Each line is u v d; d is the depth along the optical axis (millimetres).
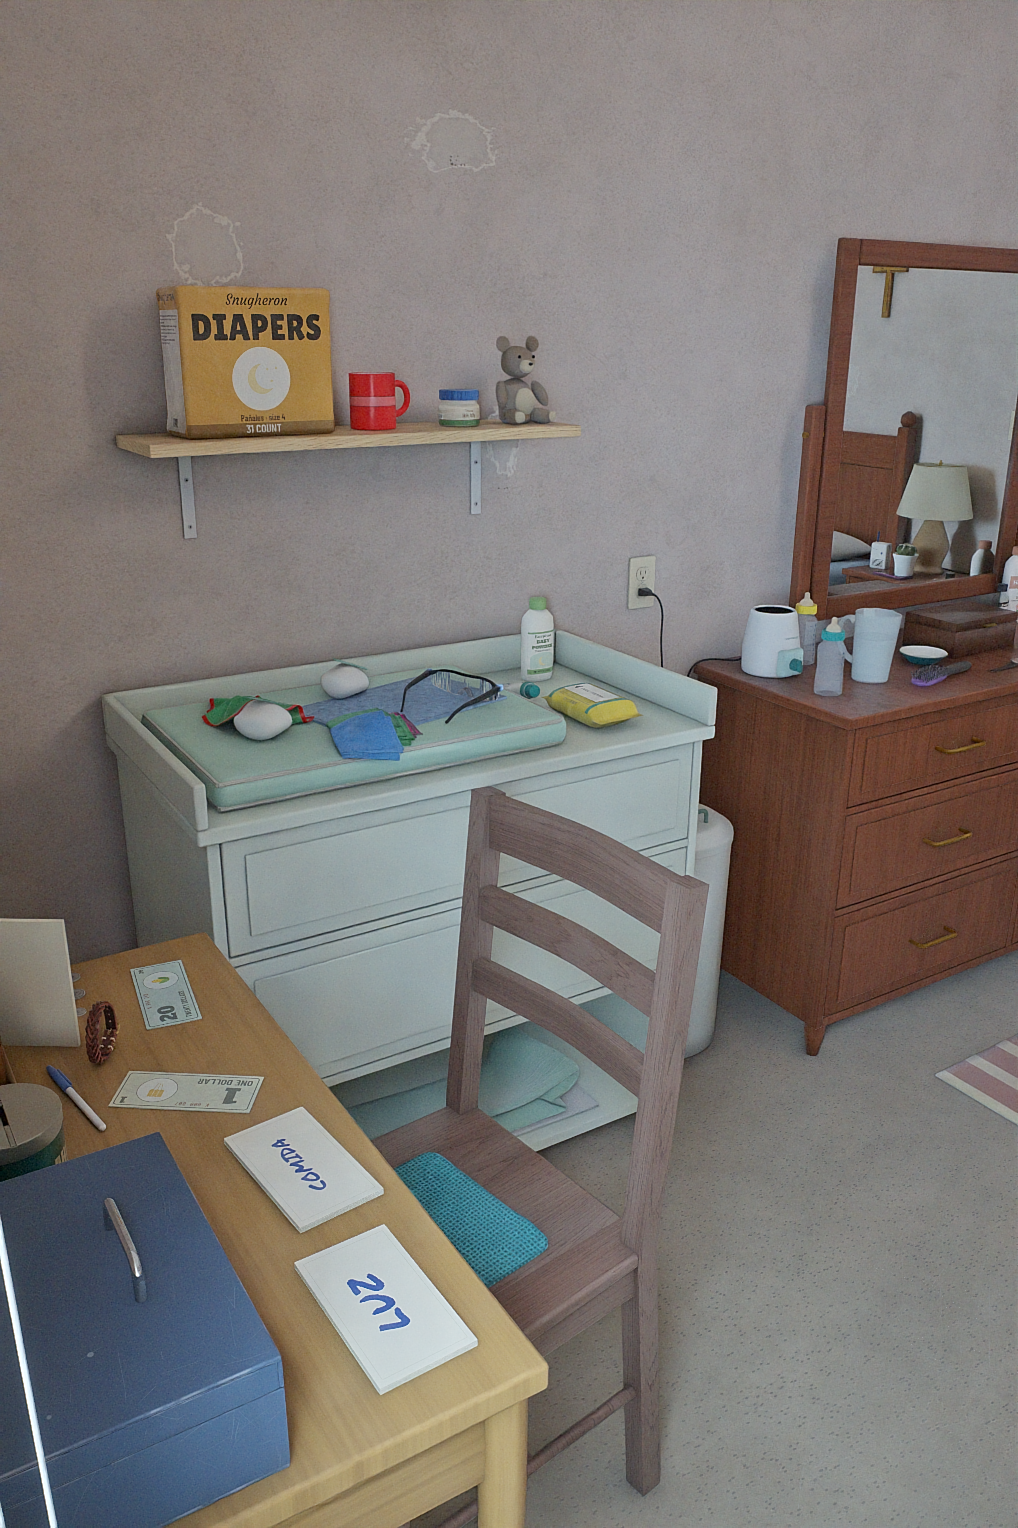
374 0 1992
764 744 2636
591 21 2204
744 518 2756
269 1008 1847
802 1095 2577
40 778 2085
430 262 2180
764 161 2496
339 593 2280
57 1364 845
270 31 1922
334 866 1834
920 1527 1638
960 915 2812
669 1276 2082
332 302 2107
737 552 2775
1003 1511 1660
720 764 2776
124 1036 1435
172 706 2082
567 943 1573
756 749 2661
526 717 2027
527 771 1961
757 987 2800
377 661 2320
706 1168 2352
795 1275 2084
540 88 2191
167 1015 1478
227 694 2179
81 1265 935
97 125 1833
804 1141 2431
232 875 1751
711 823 2591
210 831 1697
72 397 1930
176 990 1533
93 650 2068
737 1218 2219
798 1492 1690
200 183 1936
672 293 2473
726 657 2854
